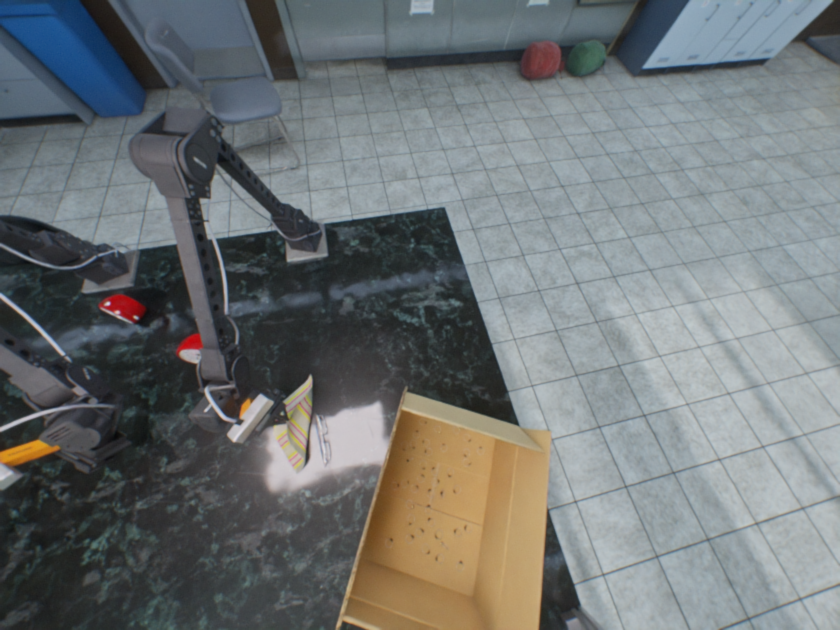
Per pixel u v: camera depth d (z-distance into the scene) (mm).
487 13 2663
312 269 933
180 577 610
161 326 831
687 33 2752
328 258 953
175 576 610
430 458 716
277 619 590
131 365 783
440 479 703
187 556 624
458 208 2206
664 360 1776
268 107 1854
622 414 1631
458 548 645
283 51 2574
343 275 929
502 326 1819
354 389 784
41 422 717
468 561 637
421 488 693
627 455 1544
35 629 569
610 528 1406
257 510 664
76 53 2025
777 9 2730
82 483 669
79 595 592
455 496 689
